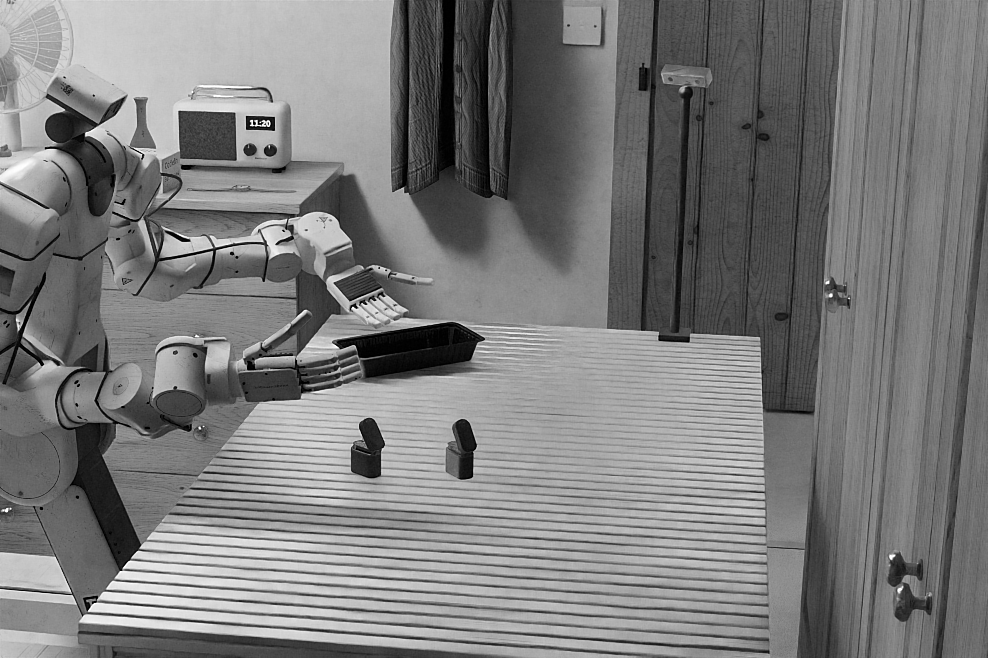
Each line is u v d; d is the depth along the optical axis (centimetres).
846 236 264.5
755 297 521.0
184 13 409.3
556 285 416.4
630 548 244.3
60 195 264.7
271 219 371.4
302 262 341.2
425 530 249.6
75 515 290.1
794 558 426.2
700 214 516.8
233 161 397.8
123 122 418.2
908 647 171.7
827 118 503.6
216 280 332.9
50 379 266.5
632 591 230.8
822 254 514.5
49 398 265.1
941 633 151.3
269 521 251.4
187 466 389.2
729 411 301.6
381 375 316.7
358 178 415.0
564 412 299.2
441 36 391.5
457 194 413.2
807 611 313.9
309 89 410.6
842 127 282.3
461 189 412.8
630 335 344.0
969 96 147.1
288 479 267.2
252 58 410.2
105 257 378.2
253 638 216.6
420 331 329.1
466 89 393.2
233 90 397.3
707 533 249.8
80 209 273.3
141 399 256.6
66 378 265.0
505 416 296.7
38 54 381.8
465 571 236.0
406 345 327.9
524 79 404.0
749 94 505.2
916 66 187.7
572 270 414.9
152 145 405.3
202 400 254.9
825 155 506.5
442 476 269.5
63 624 309.3
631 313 414.8
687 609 226.0
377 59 406.8
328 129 412.7
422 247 417.8
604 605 227.3
